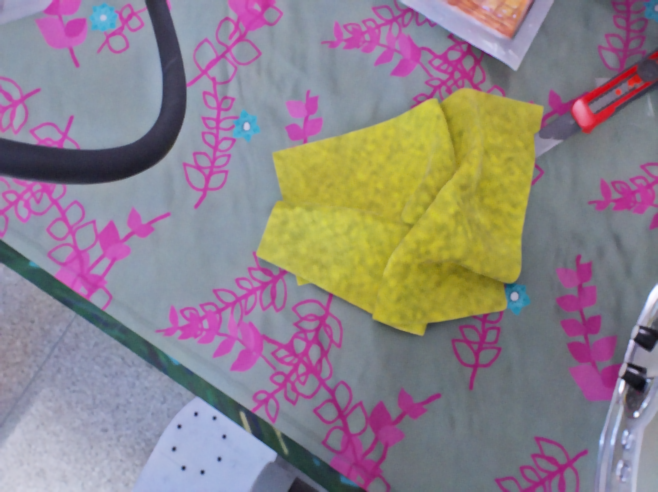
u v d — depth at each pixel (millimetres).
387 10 764
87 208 717
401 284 674
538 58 749
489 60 749
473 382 675
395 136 728
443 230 656
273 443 665
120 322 692
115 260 705
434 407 670
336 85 745
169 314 693
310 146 726
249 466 1070
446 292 689
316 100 742
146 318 692
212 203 717
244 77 748
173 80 234
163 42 249
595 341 683
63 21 763
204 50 755
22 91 746
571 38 754
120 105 742
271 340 686
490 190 713
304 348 684
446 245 657
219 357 683
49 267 704
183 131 735
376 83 745
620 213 711
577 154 725
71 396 1473
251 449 1076
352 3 766
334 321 689
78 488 1433
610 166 721
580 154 724
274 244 699
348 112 738
